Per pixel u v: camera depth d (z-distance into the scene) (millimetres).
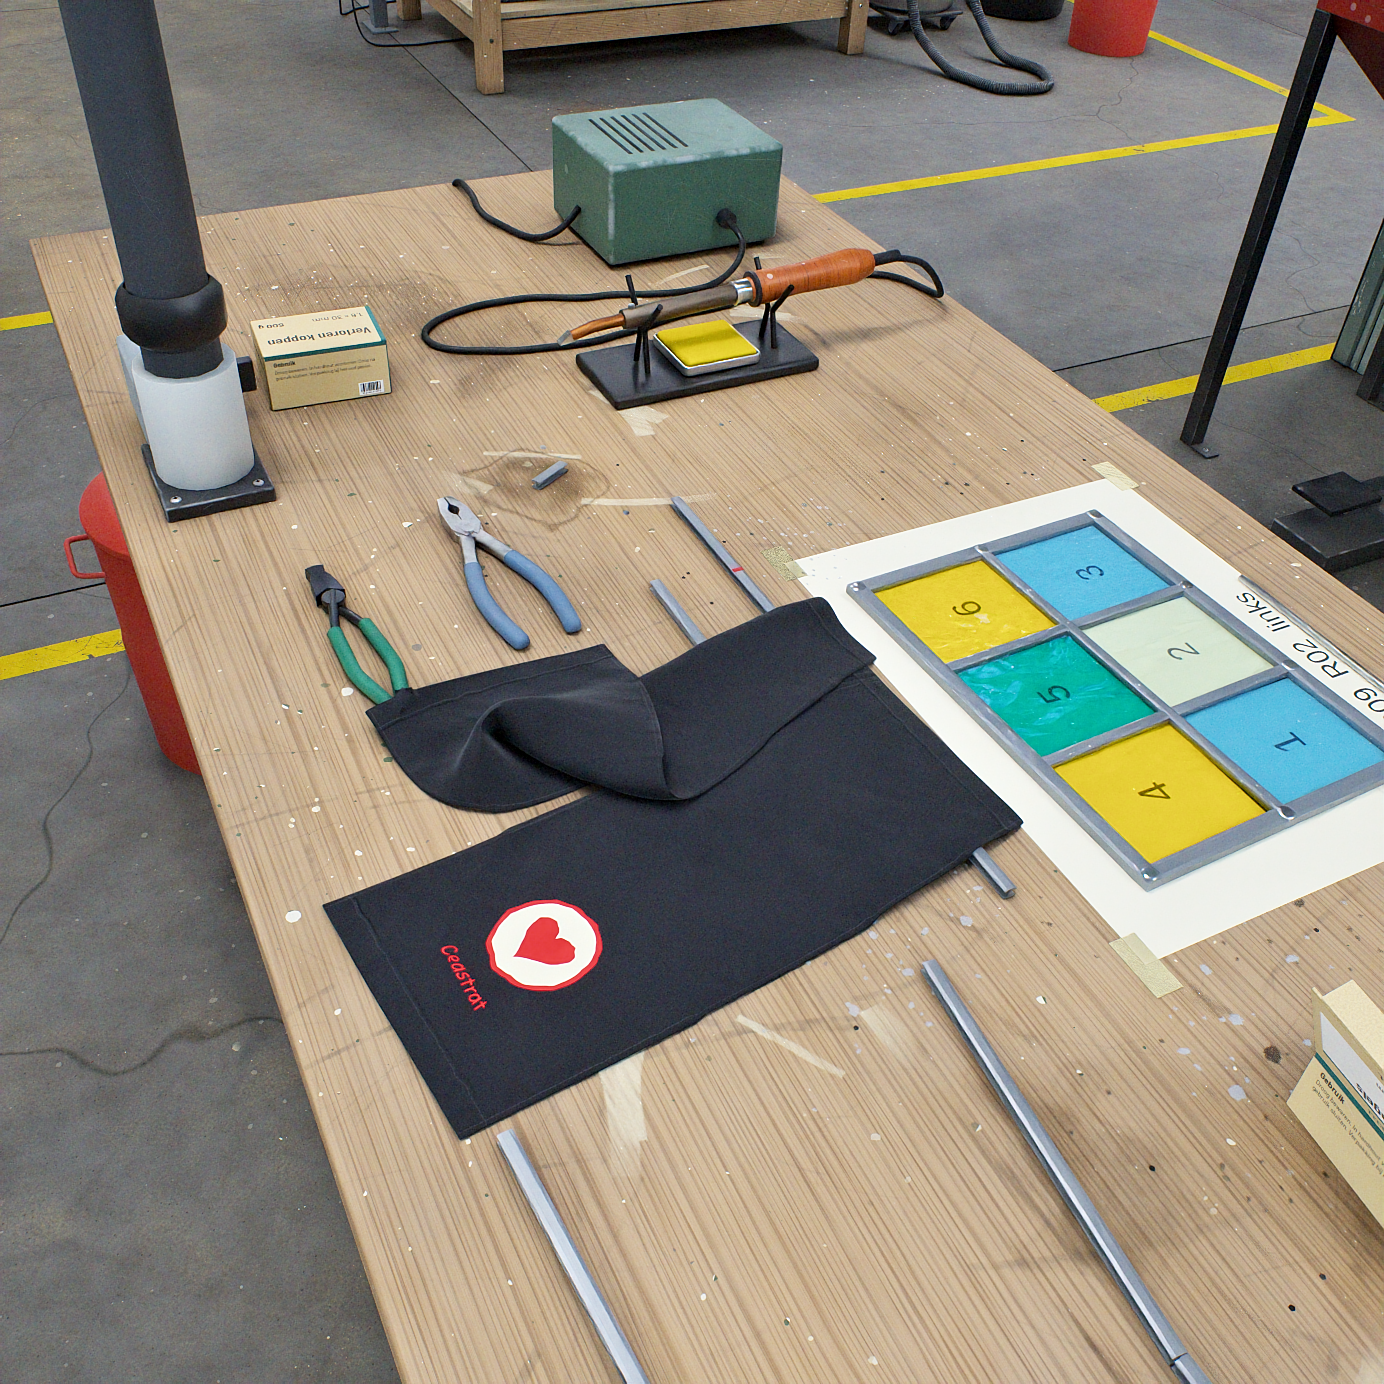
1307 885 798
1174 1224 636
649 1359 579
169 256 921
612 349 1225
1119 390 3118
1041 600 982
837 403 1196
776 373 1219
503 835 795
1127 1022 720
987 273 3558
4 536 2500
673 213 1361
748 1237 621
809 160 4100
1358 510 2609
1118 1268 611
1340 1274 622
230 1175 1592
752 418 1169
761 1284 605
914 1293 606
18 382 2913
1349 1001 599
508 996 711
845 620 965
